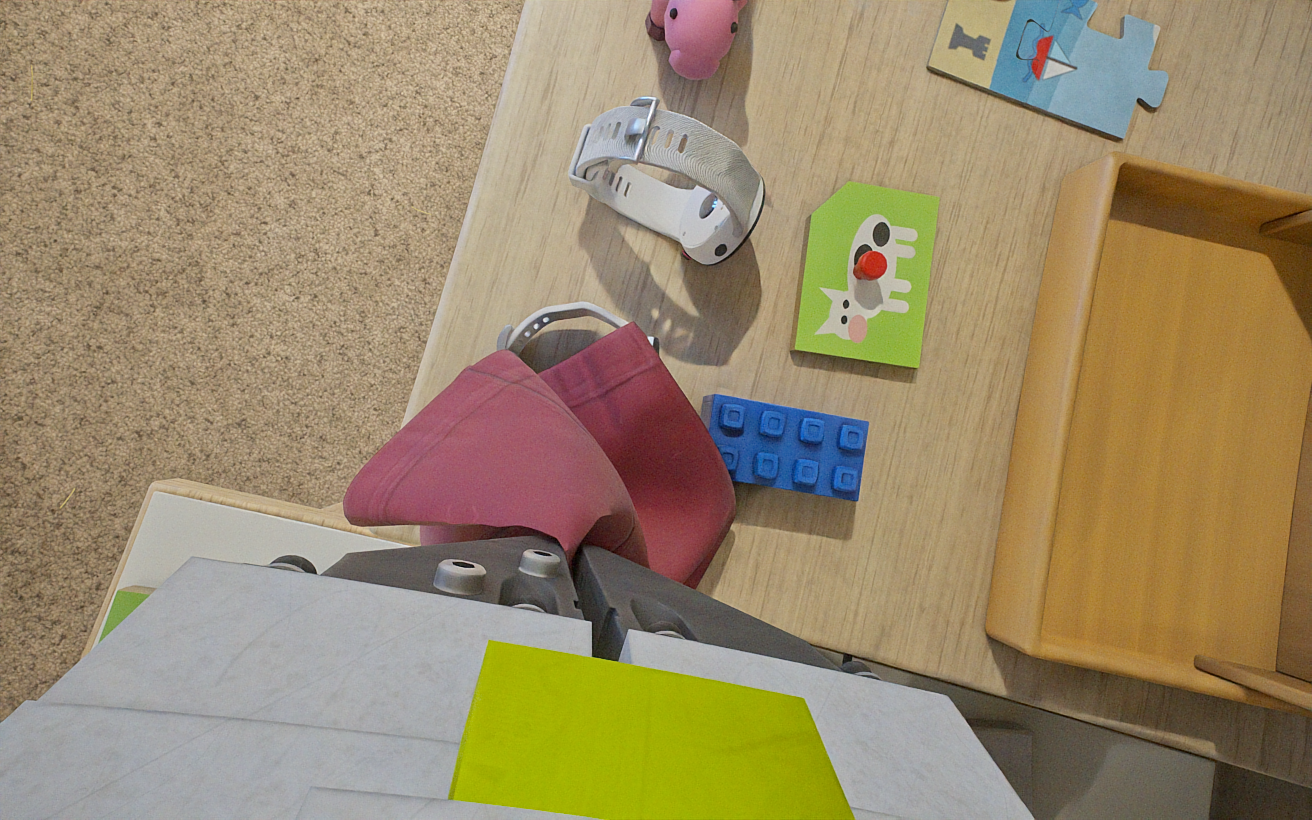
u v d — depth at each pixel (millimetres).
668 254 282
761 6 292
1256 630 306
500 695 52
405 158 1044
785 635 106
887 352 288
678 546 250
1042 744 385
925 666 292
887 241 290
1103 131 312
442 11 1062
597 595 109
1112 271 304
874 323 287
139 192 988
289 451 1003
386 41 1047
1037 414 290
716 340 283
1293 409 313
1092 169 293
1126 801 391
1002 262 305
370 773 55
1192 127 321
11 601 948
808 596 285
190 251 994
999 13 306
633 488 250
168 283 988
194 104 1004
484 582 94
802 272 286
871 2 300
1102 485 299
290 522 330
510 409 195
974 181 304
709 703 57
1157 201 307
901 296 290
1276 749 314
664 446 243
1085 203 292
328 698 61
